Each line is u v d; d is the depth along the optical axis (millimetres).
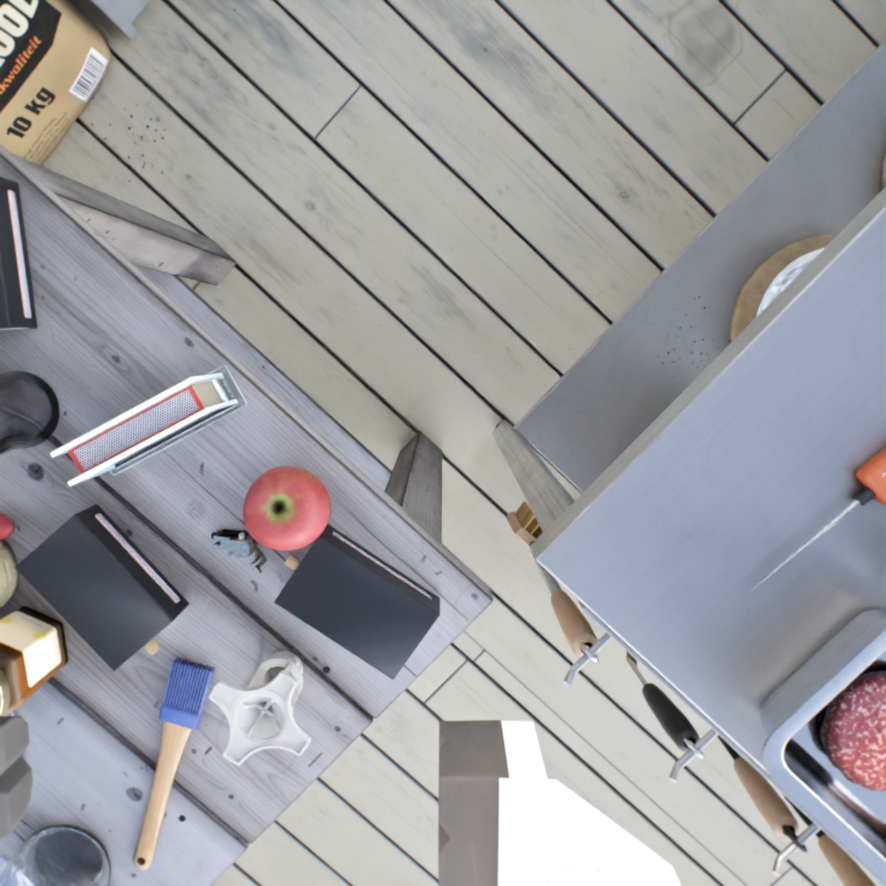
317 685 628
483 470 1462
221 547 600
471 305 1419
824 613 578
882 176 1175
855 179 1182
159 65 1374
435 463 1241
